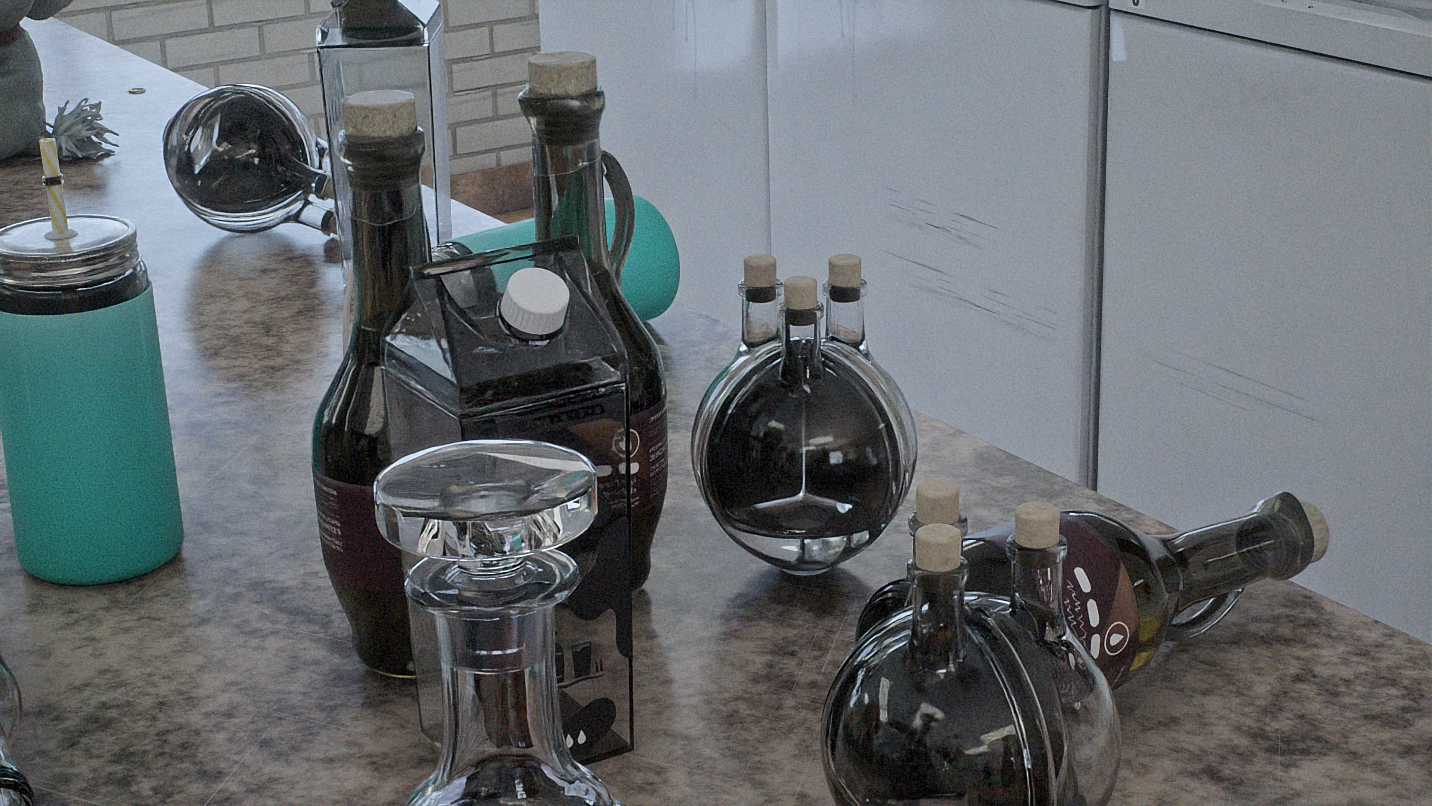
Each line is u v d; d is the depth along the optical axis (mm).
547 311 928
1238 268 2585
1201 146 2593
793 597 1155
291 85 4848
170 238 1774
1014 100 2820
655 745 1019
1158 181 2662
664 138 3545
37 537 1180
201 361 1508
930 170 2987
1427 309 2373
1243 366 2610
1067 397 2853
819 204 3210
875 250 3124
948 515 869
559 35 3749
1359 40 2372
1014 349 2920
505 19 5071
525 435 937
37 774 1010
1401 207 2373
